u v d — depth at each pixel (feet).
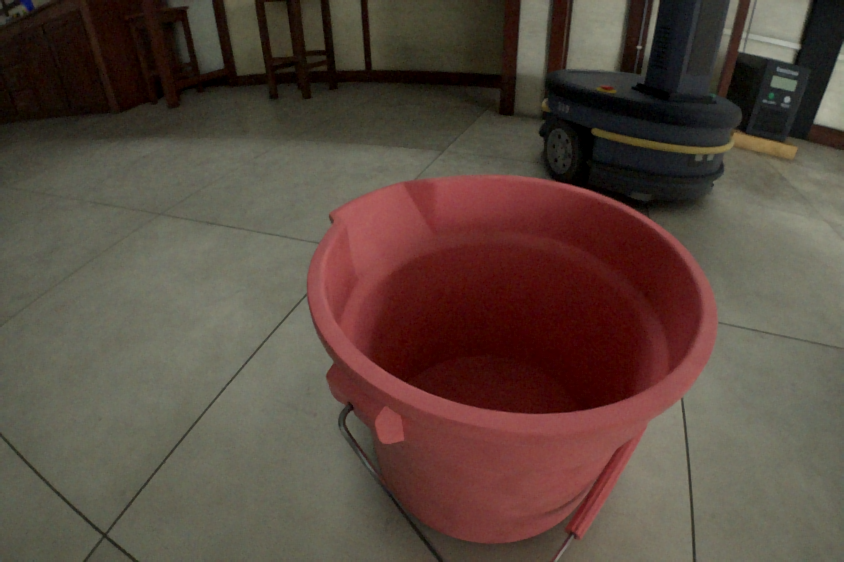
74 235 2.842
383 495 1.289
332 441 1.459
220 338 1.894
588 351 1.418
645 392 0.615
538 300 1.514
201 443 1.417
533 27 4.451
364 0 6.566
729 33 5.033
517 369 1.715
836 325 1.871
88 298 2.147
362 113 5.388
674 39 2.366
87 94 7.357
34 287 2.246
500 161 3.763
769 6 4.597
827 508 1.091
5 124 9.534
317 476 1.339
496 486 0.837
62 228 2.966
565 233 1.341
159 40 6.251
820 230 2.815
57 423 1.417
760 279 2.246
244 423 1.506
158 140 5.061
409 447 0.872
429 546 0.714
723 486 1.230
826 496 1.127
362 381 0.660
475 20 6.265
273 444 1.436
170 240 2.695
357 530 1.186
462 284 1.524
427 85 7.067
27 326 1.921
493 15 6.120
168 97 6.907
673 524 1.146
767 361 1.697
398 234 1.337
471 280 1.520
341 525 1.198
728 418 1.463
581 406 1.521
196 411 1.537
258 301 2.127
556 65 4.602
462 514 0.986
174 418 1.500
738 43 3.860
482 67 6.741
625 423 0.577
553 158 3.393
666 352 0.951
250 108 6.193
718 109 2.513
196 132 5.195
